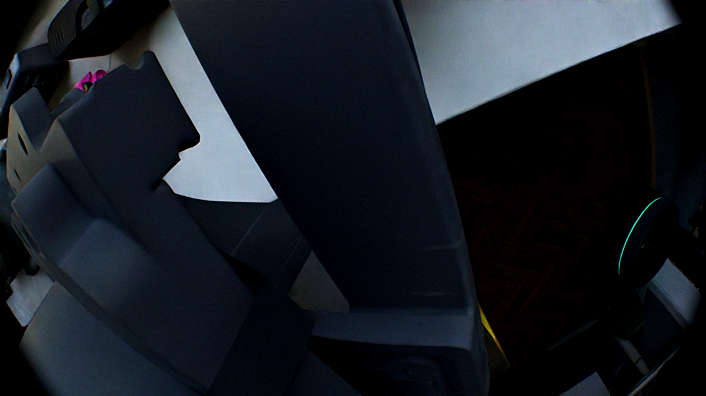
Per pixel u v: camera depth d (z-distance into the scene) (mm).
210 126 255
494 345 387
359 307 50
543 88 1060
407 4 226
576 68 1026
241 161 268
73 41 146
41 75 184
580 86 1053
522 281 1393
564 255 1357
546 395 1766
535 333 1563
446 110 259
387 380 59
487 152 1147
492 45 239
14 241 218
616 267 1231
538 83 1052
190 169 268
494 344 387
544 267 1373
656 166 1206
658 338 1192
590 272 1424
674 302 1030
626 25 223
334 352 56
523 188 1209
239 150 264
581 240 1333
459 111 260
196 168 268
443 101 256
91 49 201
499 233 1280
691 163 1215
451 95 255
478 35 236
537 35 235
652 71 1010
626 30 226
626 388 1615
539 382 1819
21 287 327
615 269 1255
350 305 51
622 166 1194
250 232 116
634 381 1482
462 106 258
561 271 1395
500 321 1487
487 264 1336
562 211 1261
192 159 265
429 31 235
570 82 1048
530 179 1195
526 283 1401
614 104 1080
